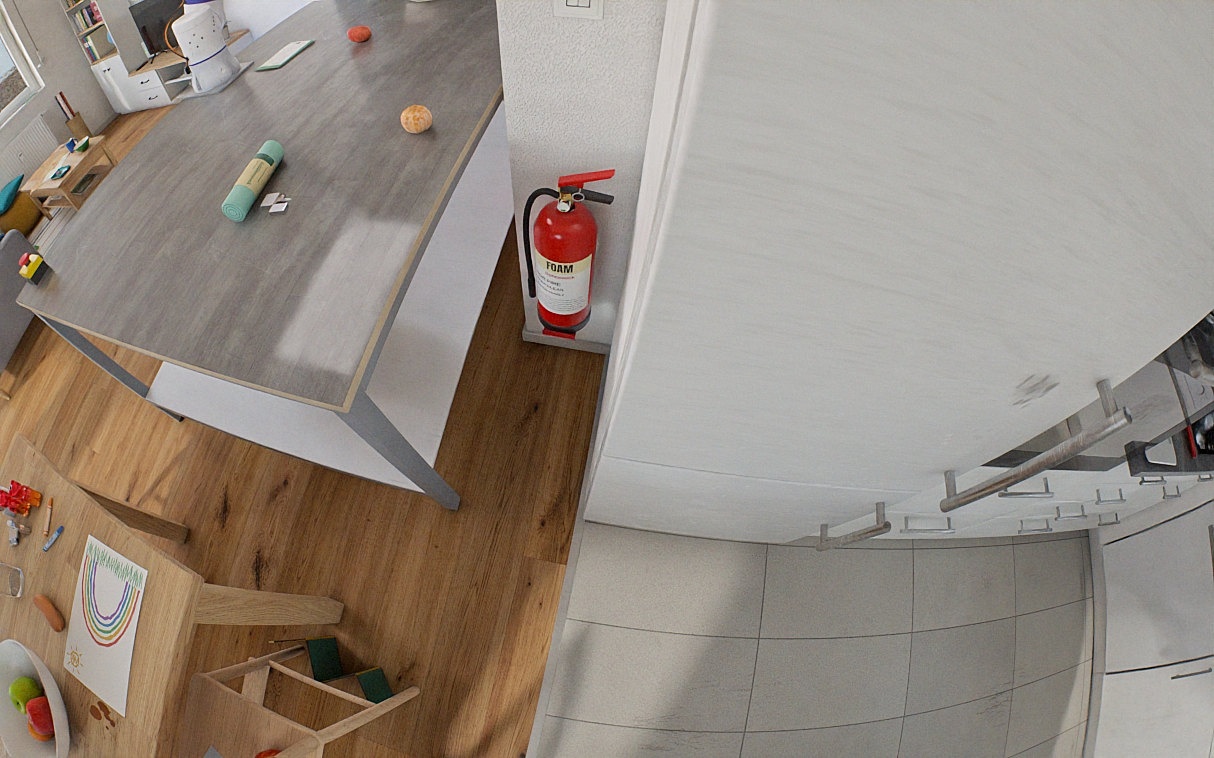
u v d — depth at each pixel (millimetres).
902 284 261
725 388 426
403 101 1019
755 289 302
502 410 1496
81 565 485
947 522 861
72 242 800
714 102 197
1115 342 224
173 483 1277
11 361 1505
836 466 557
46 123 2298
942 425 409
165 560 529
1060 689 725
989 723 757
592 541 1265
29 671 306
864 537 697
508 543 1259
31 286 718
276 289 693
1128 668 511
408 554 1228
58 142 2455
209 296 686
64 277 729
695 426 515
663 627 1120
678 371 416
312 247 745
